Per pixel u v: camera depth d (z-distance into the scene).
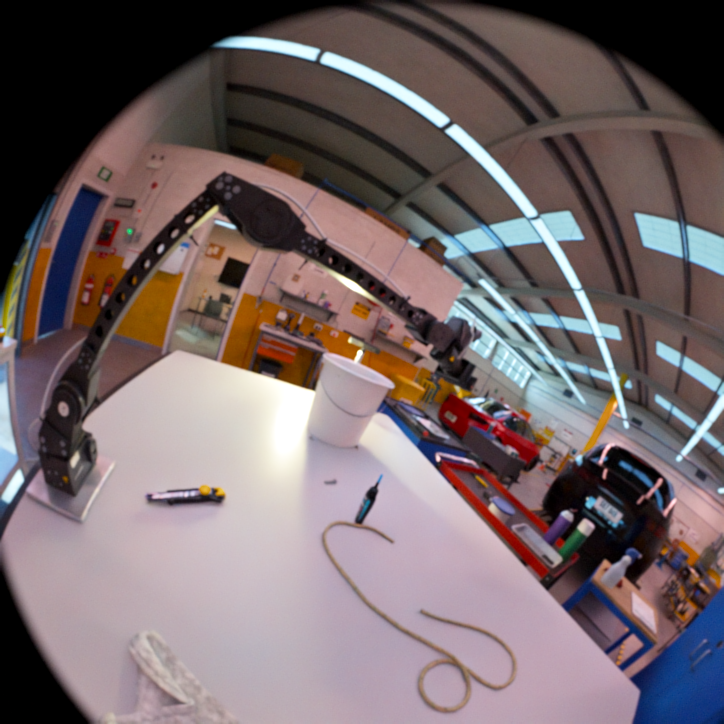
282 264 2.731
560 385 12.372
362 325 3.737
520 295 6.101
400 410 1.761
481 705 0.238
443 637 0.359
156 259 0.157
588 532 0.862
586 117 0.762
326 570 0.394
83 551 0.114
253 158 2.949
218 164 1.421
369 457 0.906
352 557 0.453
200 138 1.333
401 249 3.362
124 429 0.330
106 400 0.335
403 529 0.618
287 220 0.228
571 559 0.996
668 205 1.142
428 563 0.538
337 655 0.258
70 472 0.133
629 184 1.378
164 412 0.470
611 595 0.816
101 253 1.011
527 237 4.091
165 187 1.162
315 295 3.178
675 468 6.753
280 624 0.260
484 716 0.218
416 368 4.580
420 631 0.356
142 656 0.087
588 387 10.957
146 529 0.233
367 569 0.443
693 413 4.454
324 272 3.063
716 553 4.017
